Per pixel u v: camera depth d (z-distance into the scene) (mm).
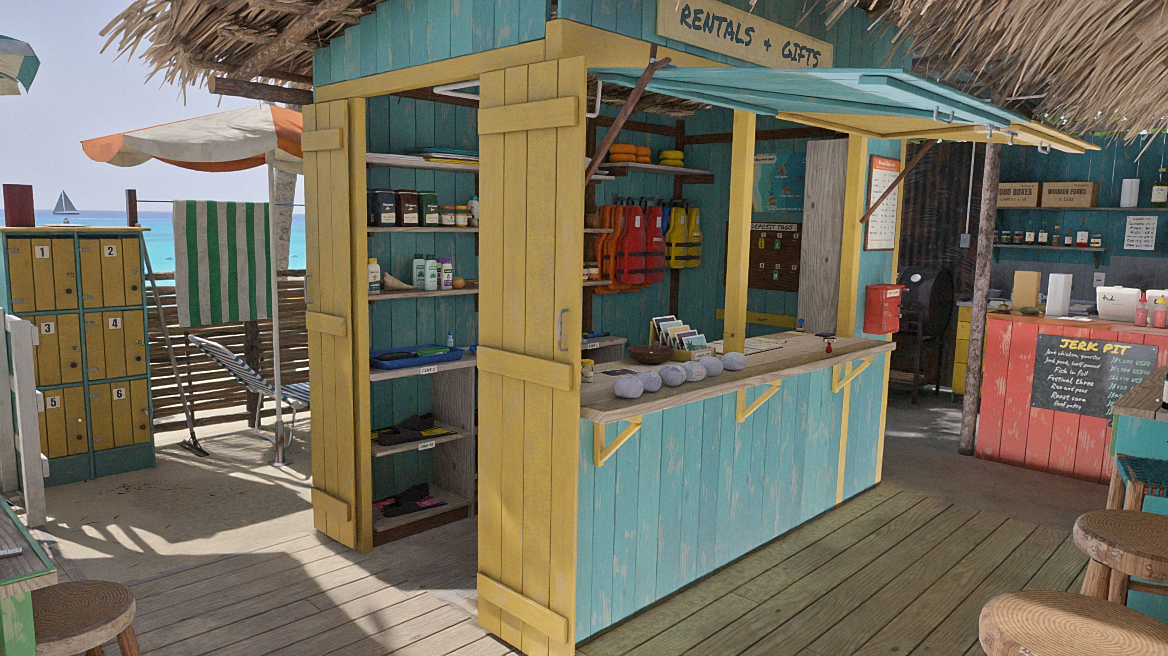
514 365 2515
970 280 7018
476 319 4183
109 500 4015
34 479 3623
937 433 5674
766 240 4848
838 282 4063
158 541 3535
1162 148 5936
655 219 4736
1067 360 4657
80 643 1901
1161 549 1698
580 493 2639
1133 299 4502
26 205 4057
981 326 5007
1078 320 4626
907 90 1847
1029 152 6581
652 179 5105
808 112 2976
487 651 2696
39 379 4068
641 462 2863
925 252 7260
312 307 3471
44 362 4073
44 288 4037
